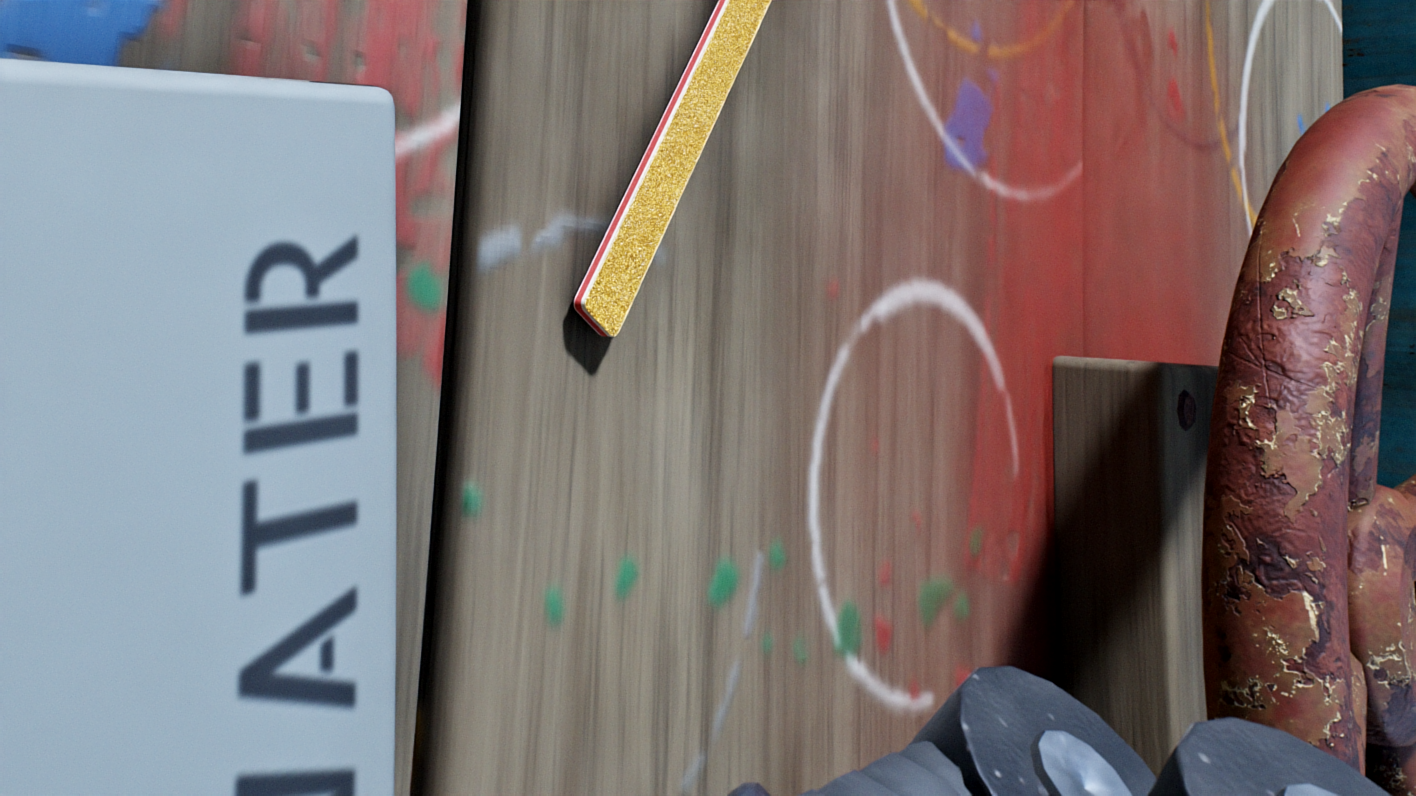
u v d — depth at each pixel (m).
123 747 0.160
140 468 0.162
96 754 0.158
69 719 0.156
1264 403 0.276
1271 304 0.287
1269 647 0.262
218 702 0.168
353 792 0.182
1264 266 0.294
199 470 0.168
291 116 0.180
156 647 0.163
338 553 0.182
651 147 0.252
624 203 0.246
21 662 0.152
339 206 0.184
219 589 0.169
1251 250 0.302
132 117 0.164
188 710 0.166
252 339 0.174
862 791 0.068
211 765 0.168
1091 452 0.358
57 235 0.157
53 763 0.154
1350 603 0.343
